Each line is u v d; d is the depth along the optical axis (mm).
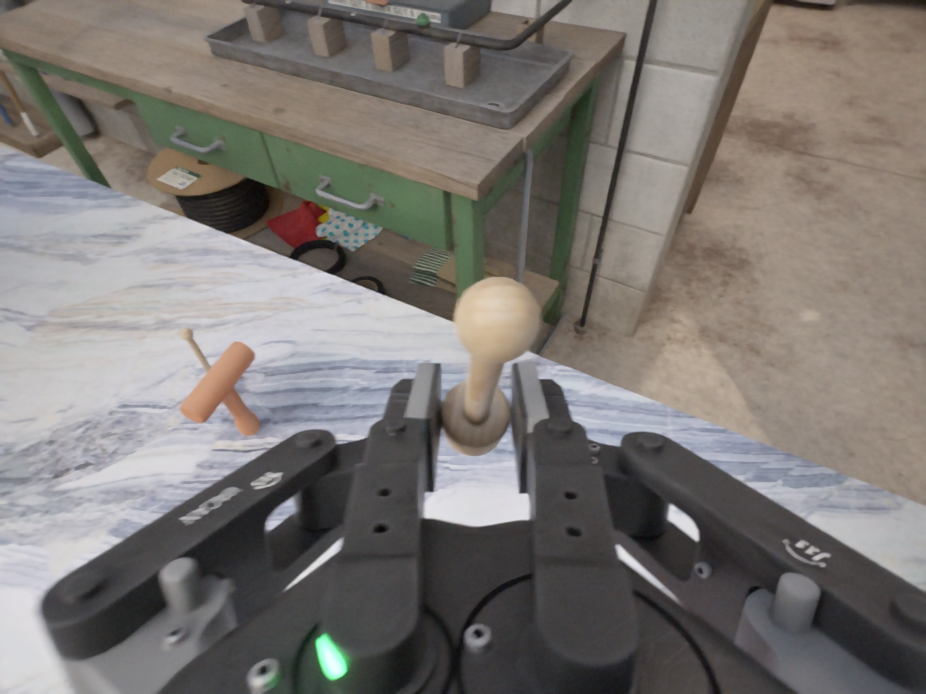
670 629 71
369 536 81
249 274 707
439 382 155
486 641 69
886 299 1695
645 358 1607
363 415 556
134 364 620
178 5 1343
